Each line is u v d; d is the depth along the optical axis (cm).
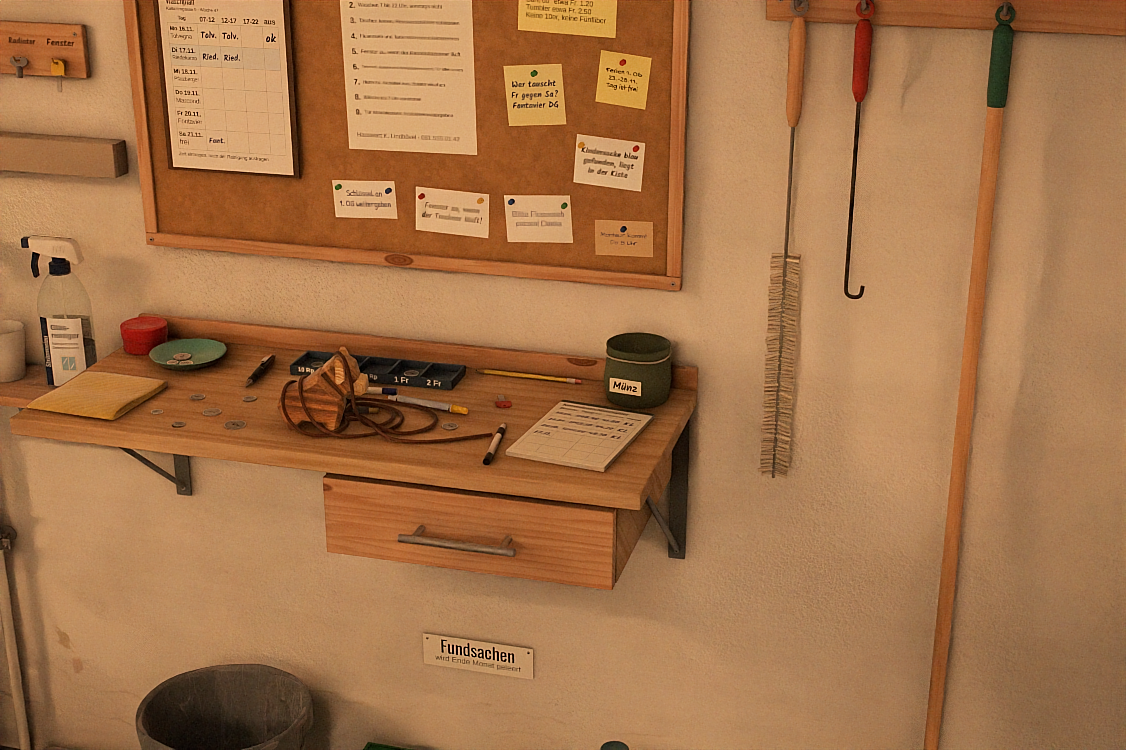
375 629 282.0
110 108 259.6
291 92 247.5
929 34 221.4
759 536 255.7
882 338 238.5
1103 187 222.3
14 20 258.7
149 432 231.8
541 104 238.4
